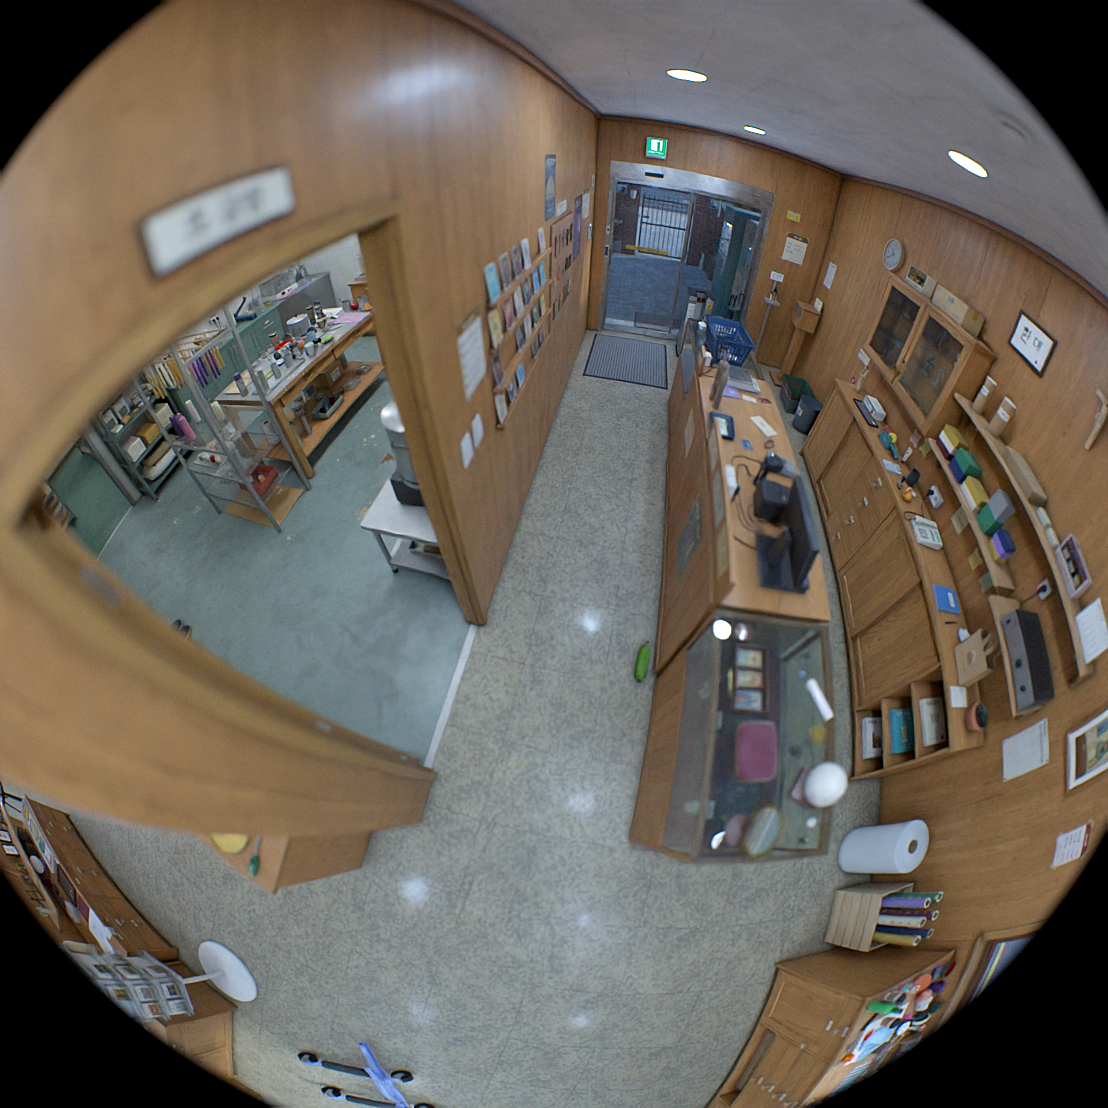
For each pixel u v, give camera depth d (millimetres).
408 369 1016
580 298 3765
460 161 847
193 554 2552
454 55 543
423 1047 614
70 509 2895
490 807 1657
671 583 2201
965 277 1128
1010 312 824
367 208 582
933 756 1005
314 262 4477
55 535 239
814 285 3401
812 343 3598
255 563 2527
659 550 2641
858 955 638
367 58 340
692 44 566
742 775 970
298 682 2009
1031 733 546
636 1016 816
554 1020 830
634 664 2151
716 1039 581
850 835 1314
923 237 1423
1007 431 1027
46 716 149
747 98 1042
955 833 717
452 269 1040
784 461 1802
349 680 2049
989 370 1115
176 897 876
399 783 1303
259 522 2769
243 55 138
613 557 2608
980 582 1198
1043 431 747
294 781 677
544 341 2403
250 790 528
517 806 1664
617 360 4220
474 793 1700
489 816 1626
